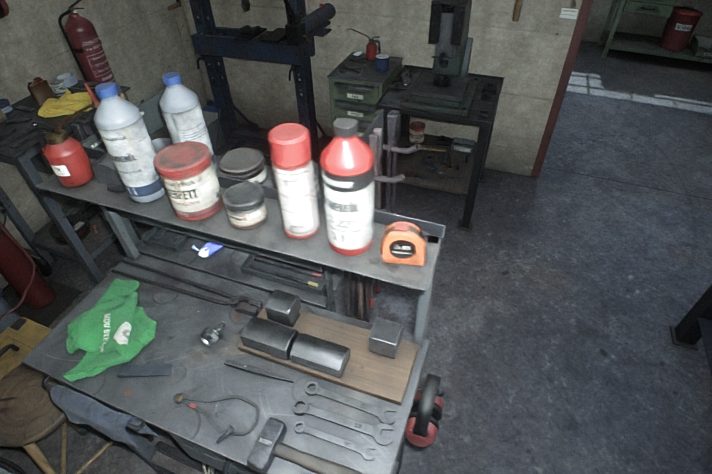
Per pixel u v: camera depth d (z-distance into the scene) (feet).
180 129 2.916
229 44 8.450
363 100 8.247
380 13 8.405
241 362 3.169
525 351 6.346
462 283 7.353
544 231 8.272
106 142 2.490
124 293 3.667
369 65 8.503
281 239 2.517
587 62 14.618
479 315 6.852
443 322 6.770
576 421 5.542
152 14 9.058
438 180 8.118
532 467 5.143
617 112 11.860
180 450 4.619
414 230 2.222
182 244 4.123
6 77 6.599
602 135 10.926
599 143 10.636
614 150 10.388
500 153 9.517
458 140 9.027
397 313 6.919
